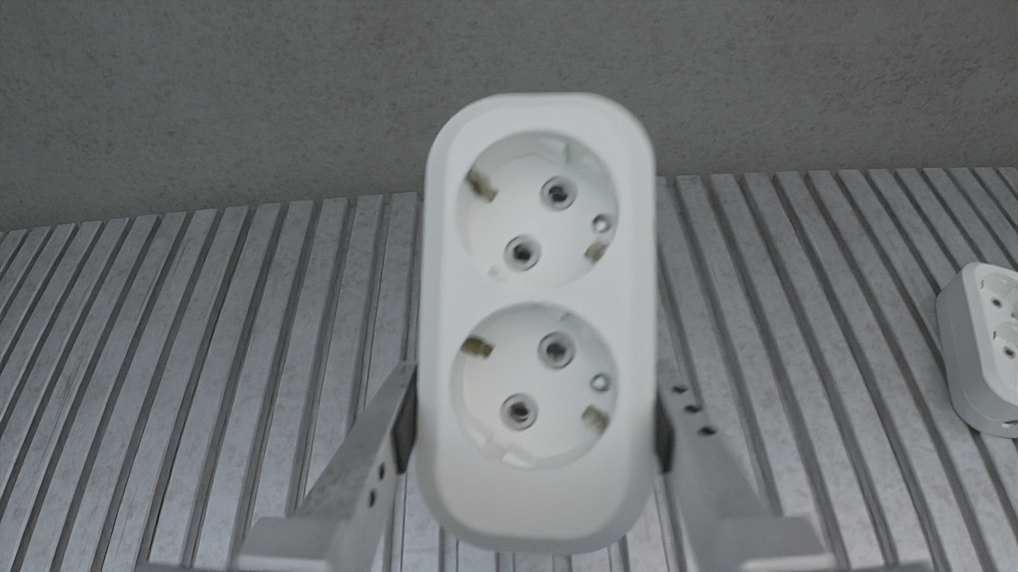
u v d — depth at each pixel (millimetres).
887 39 477
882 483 292
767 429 319
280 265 421
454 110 541
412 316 399
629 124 135
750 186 451
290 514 307
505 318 148
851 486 293
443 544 297
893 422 315
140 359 372
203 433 335
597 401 143
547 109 135
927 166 602
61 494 309
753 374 342
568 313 140
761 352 352
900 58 493
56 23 438
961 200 431
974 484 285
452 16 465
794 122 557
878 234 411
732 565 78
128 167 576
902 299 371
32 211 618
